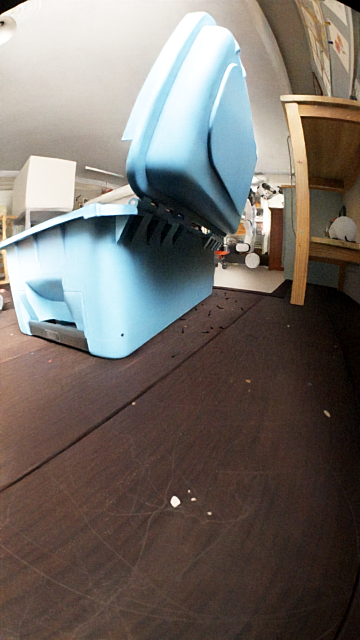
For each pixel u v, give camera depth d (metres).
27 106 0.955
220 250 4.144
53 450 0.117
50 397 0.174
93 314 0.231
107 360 0.254
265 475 0.106
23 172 1.561
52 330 0.283
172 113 0.123
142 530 0.074
